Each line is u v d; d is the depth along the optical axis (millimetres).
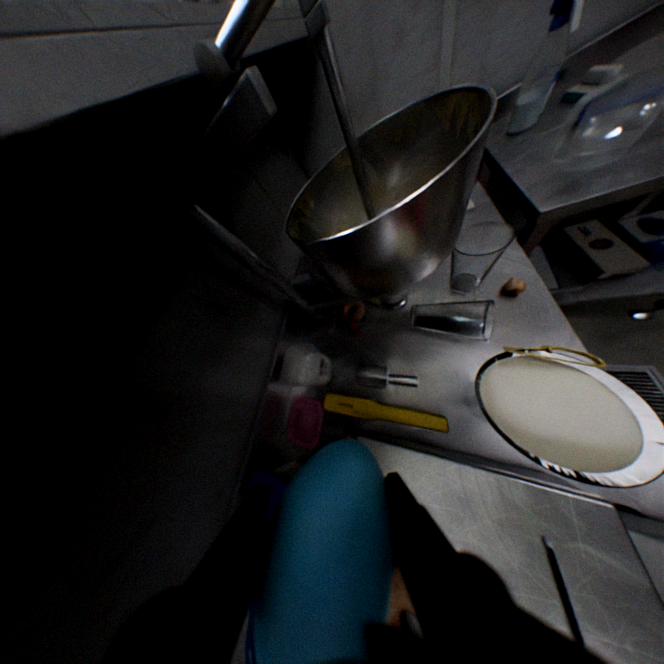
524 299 327
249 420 398
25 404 175
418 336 396
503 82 515
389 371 393
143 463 243
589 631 134
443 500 203
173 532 262
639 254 635
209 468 315
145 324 261
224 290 379
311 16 99
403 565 61
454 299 393
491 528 177
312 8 97
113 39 95
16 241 160
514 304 332
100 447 212
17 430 170
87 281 218
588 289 690
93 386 213
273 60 424
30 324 182
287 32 287
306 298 463
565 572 149
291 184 678
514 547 166
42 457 180
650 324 730
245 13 102
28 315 181
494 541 173
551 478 204
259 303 464
